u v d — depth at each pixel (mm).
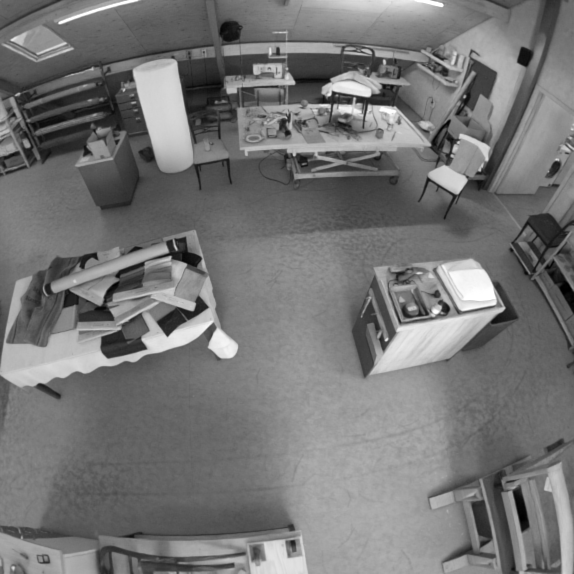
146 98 3263
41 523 1626
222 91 5285
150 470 2023
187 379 2476
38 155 4643
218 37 3731
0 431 2019
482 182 4010
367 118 3627
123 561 1230
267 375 2519
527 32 2490
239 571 1259
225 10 3285
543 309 2912
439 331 1953
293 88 6247
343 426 2274
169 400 2362
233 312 2868
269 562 1290
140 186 4025
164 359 2572
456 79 4256
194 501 1914
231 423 2277
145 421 2246
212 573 1250
